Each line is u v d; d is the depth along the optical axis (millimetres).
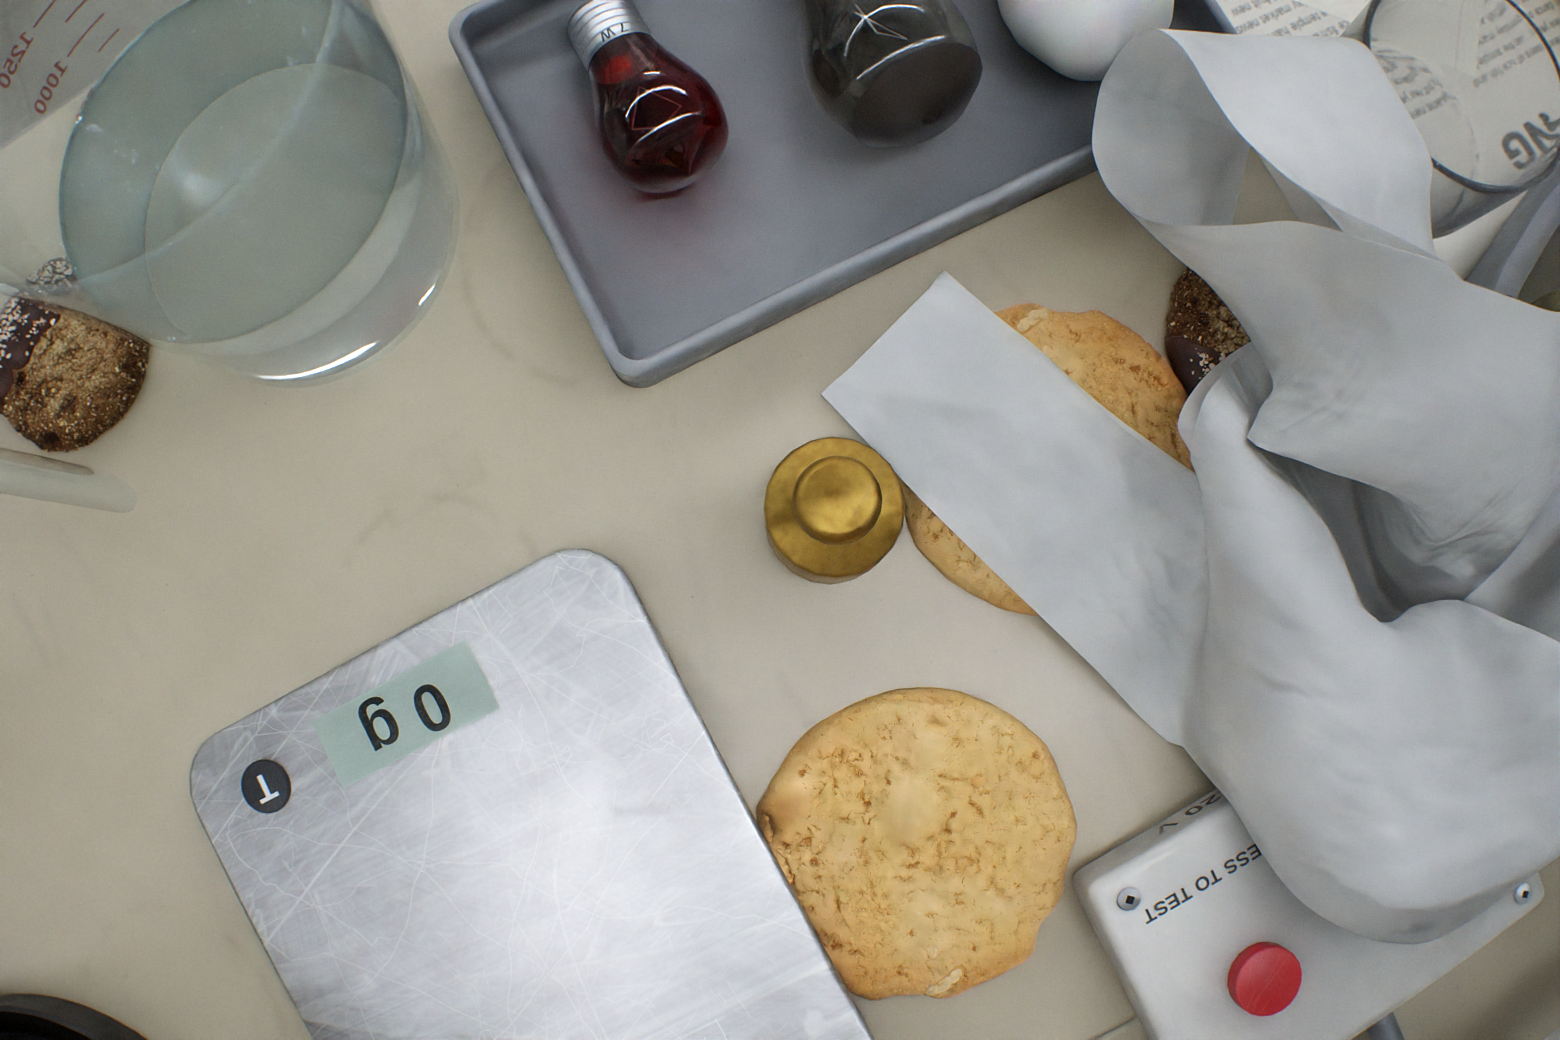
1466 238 434
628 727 398
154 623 417
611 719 398
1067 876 413
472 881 393
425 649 400
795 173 428
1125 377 417
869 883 401
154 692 415
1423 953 381
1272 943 379
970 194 428
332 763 396
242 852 393
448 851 394
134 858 409
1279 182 435
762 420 425
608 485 423
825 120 430
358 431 424
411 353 426
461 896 393
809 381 426
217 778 395
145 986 405
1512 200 436
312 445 423
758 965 392
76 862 409
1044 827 405
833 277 405
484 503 422
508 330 427
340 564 420
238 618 418
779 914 393
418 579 419
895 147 429
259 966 407
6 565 418
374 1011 389
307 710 397
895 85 378
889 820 401
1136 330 429
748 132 429
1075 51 393
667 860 395
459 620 400
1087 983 409
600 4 408
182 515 421
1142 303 430
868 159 428
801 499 362
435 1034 388
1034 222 432
